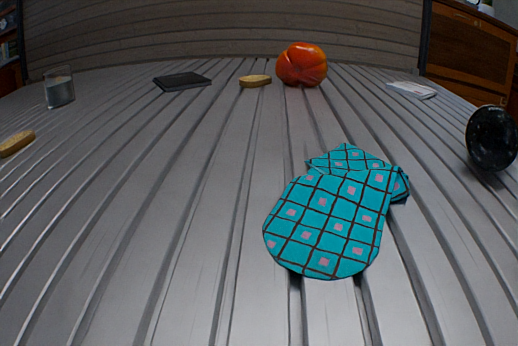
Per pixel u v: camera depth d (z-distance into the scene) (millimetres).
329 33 935
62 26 899
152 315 156
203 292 161
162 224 213
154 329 137
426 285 161
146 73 786
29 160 305
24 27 871
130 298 152
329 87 613
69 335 120
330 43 954
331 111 498
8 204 217
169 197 244
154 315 156
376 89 638
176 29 943
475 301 144
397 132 397
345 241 198
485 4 1072
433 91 648
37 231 190
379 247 195
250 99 504
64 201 231
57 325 123
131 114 444
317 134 403
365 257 184
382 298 156
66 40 936
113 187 256
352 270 175
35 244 178
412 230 210
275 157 312
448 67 1148
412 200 246
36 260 163
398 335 132
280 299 159
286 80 594
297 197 237
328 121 416
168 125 405
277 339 136
